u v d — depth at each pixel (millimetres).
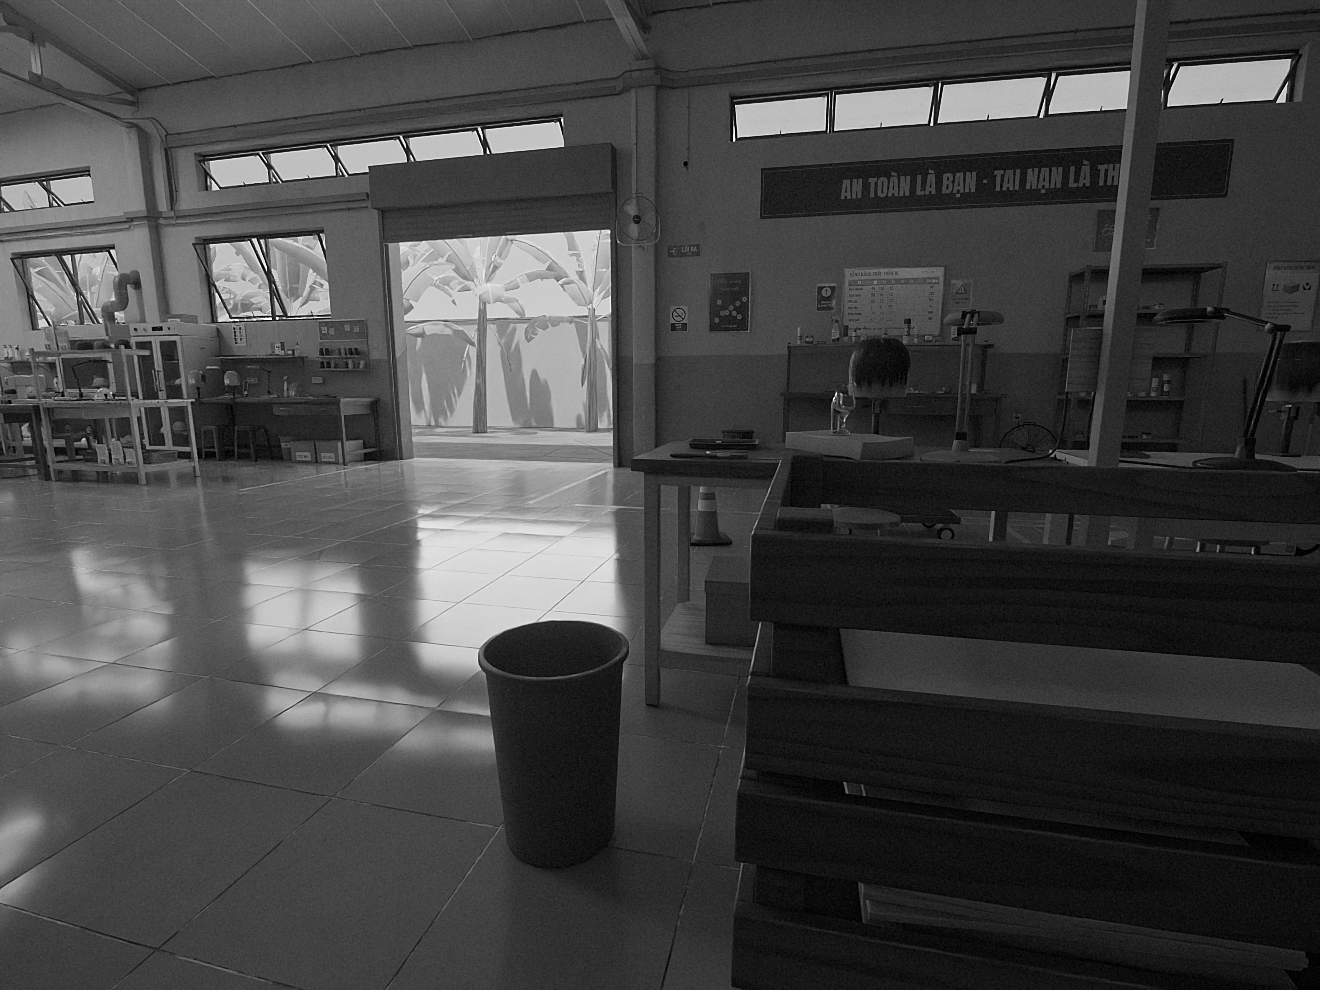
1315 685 384
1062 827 322
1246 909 301
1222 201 5599
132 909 1130
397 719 1799
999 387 6294
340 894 1174
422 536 3970
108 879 1199
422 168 7057
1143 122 1366
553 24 6618
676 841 1318
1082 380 1527
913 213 6197
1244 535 1507
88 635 2383
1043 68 5831
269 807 1416
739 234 6604
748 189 6506
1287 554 3429
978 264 6145
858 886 432
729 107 6447
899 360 1958
